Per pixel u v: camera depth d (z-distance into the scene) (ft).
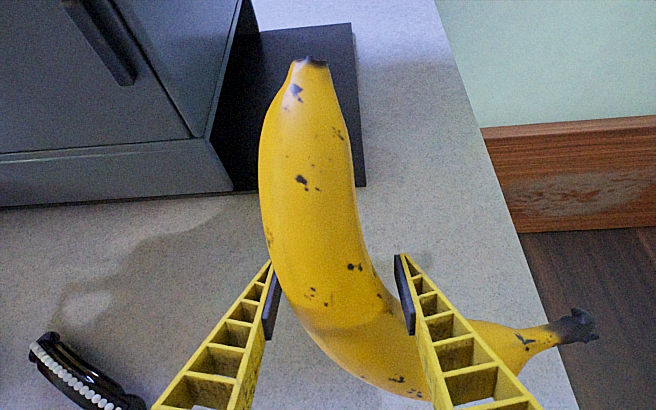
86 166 0.913
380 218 0.981
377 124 1.184
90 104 0.740
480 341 0.304
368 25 1.516
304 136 0.322
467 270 0.876
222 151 1.118
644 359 3.294
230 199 1.066
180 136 0.825
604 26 2.423
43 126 0.791
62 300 0.933
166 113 0.764
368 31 1.491
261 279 0.420
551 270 3.838
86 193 1.017
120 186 0.990
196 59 0.819
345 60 1.320
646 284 3.665
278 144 0.326
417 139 1.130
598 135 3.023
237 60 1.384
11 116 0.764
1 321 0.916
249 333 0.345
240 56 1.397
